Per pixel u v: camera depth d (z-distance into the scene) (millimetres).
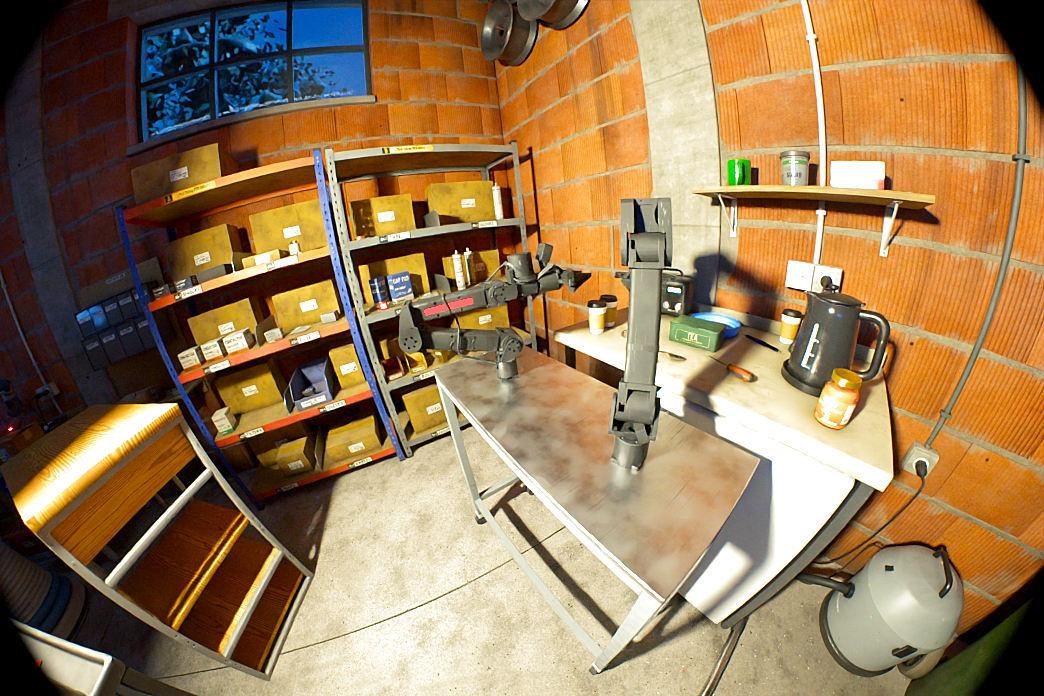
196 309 1084
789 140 532
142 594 299
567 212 1531
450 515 1247
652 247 402
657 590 248
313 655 571
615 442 451
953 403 275
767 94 517
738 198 754
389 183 1539
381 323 1787
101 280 669
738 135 660
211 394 1251
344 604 790
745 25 442
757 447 452
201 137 830
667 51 684
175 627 277
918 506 348
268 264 980
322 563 953
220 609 485
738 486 353
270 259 1014
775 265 722
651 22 659
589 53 965
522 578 929
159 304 720
